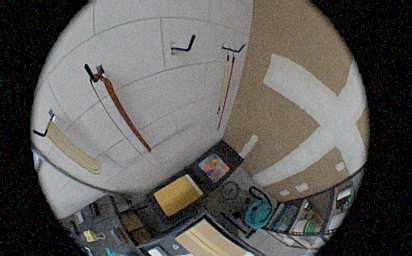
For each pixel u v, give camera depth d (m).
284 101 0.473
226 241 0.206
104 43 0.098
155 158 0.586
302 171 0.485
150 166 0.600
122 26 0.098
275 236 0.444
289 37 0.209
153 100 0.346
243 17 0.261
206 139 0.955
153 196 0.724
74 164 0.159
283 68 0.367
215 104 0.667
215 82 0.518
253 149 0.922
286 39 0.233
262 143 0.793
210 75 0.458
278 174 0.743
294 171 0.563
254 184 1.092
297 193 0.550
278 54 0.338
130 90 0.256
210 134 0.943
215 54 0.379
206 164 0.977
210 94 0.560
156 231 0.653
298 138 0.471
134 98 0.285
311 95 0.291
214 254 0.161
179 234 0.241
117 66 0.176
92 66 0.113
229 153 1.065
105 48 0.111
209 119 0.744
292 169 0.580
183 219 0.495
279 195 0.802
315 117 0.312
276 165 0.735
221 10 0.198
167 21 0.165
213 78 0.486
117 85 0.212
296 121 0.449
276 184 0.804
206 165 0.970
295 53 0.247
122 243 0.142
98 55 0.108
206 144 1.045
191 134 0.705
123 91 0.240
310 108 0.327
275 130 0.627
